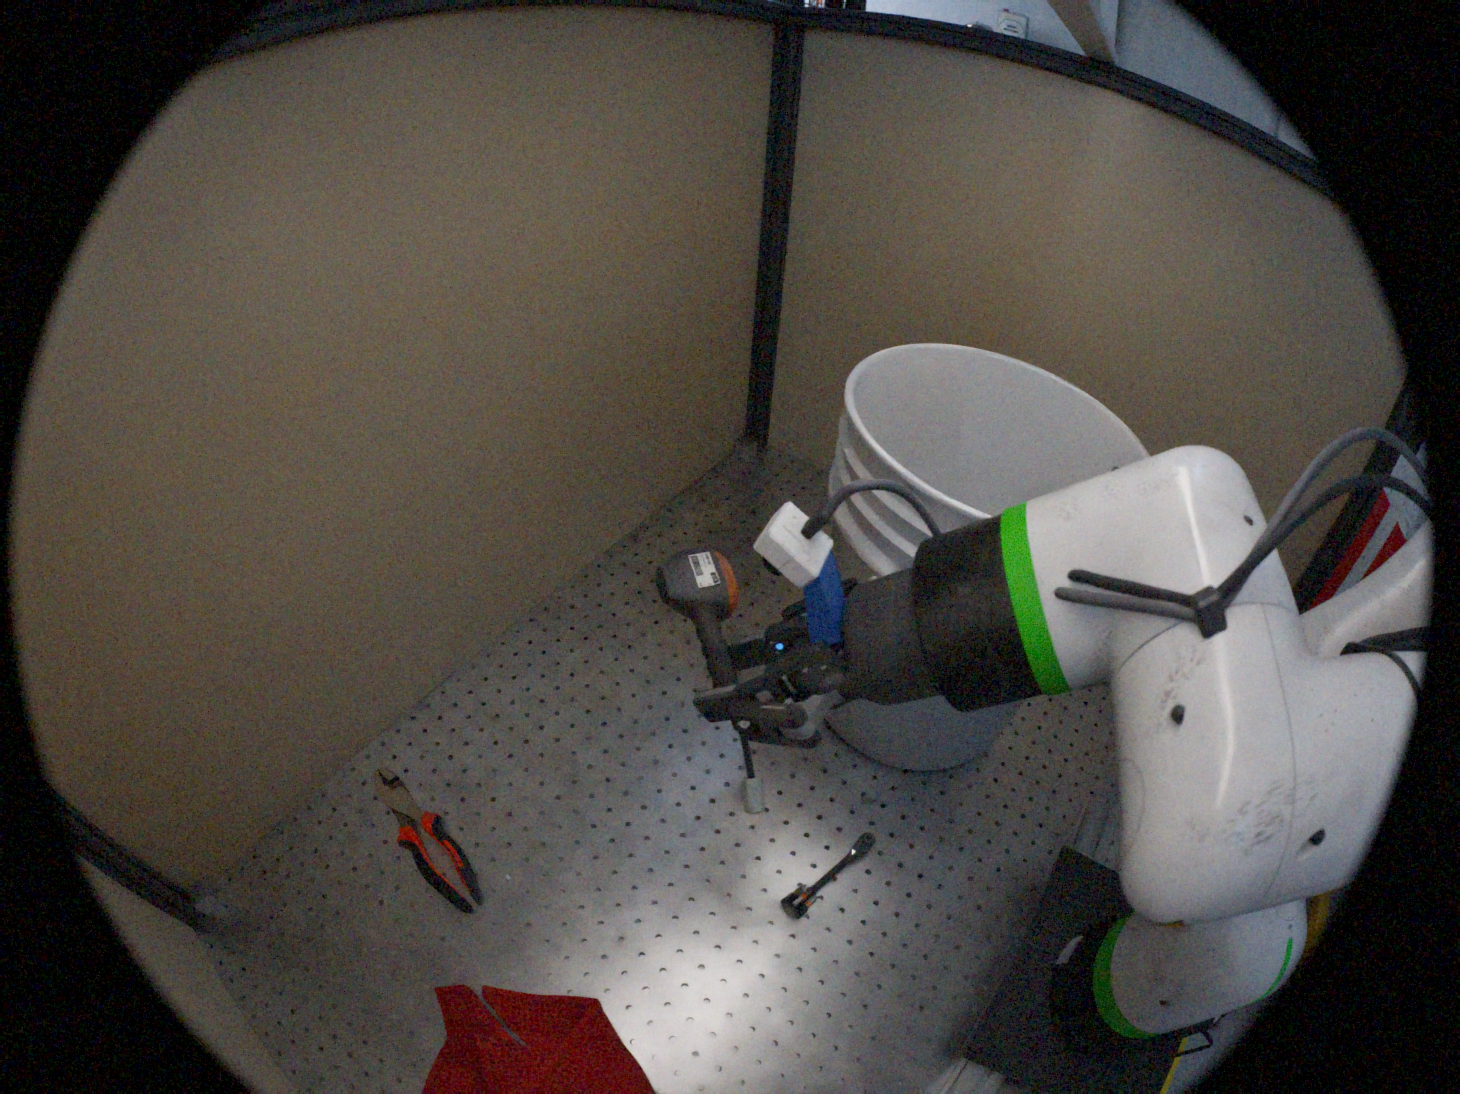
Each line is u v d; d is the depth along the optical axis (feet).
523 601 2.603
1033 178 1.946
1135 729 0.673
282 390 1.327
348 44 0.938
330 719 1.911
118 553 1.036
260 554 1.458
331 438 1.529
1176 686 0.623
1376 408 1.367
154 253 0.837
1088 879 1.689
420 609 2.114
